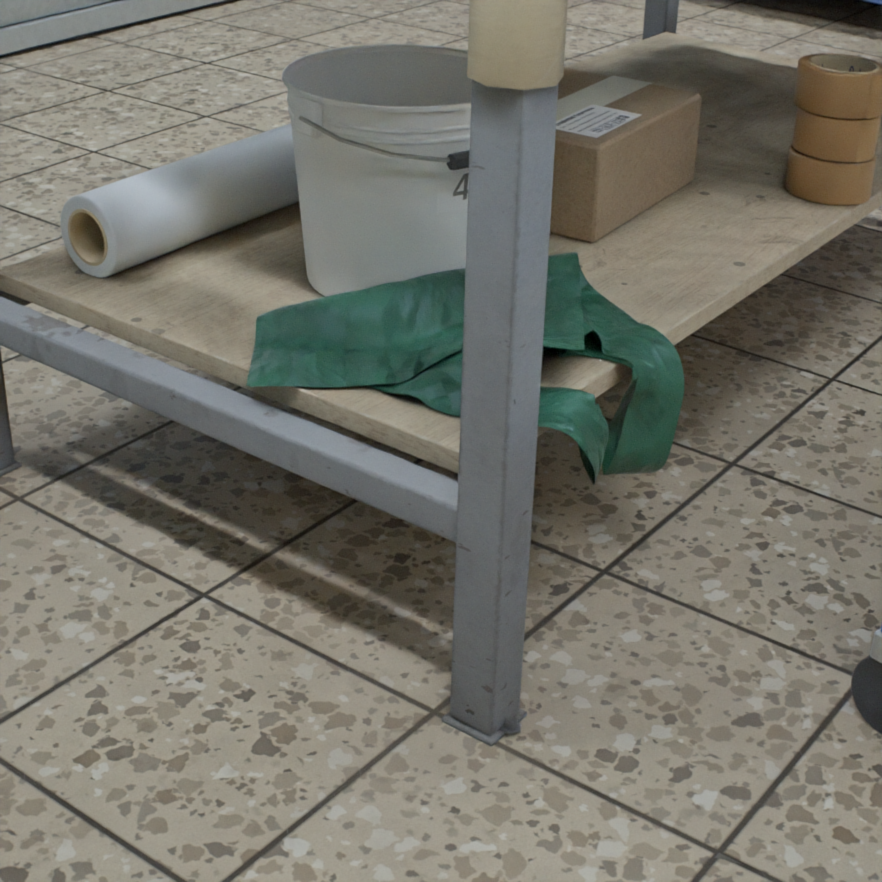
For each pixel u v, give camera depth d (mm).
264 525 1379
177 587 1287
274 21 3124
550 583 1308
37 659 1191
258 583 1296
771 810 1058
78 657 1195
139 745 1104
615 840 1029
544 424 1119
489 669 1089
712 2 3423
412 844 1022
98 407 1575
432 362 1156
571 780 1083
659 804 1062
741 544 1371
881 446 1544
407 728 1131
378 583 1301
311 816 1043
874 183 1649
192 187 1384
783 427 1576
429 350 1180
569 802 1063
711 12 3328
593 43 3027
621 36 3090
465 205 1257
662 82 1991
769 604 1287
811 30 3213
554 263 1289
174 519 1384
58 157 2302
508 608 1073
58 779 1067
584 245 1450
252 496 1424
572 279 1267
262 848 1014
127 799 1052
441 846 1021
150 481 1443
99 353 1257
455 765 1095
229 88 2661
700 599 1292
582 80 1612
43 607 1254
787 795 1072
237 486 1440
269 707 1148
